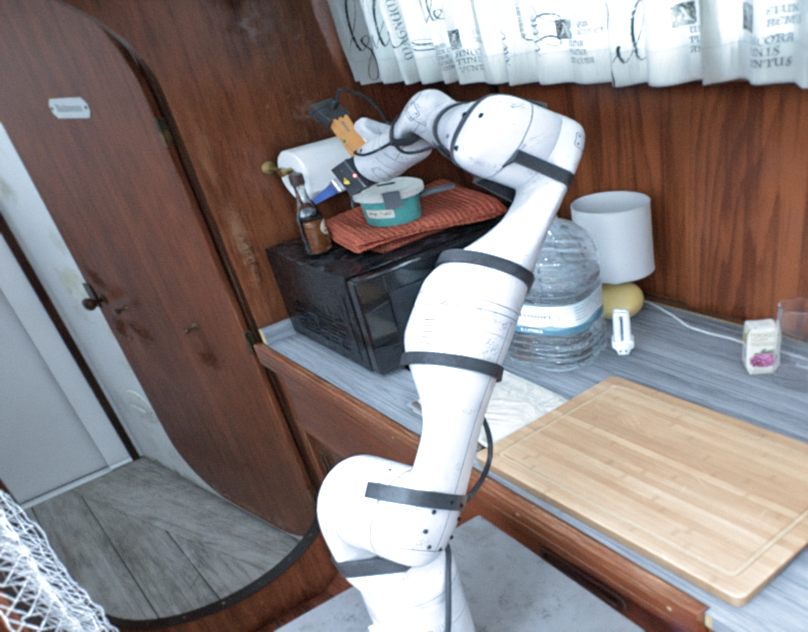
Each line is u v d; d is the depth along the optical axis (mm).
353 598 879
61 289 2248
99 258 1858
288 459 1810
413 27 1200
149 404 2332
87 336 2344
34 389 2427
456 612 682
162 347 1926
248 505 2203
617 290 1375
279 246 1471
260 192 1450
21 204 2056
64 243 2014
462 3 1104
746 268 1254
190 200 1416
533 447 1059
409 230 1324
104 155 1526
